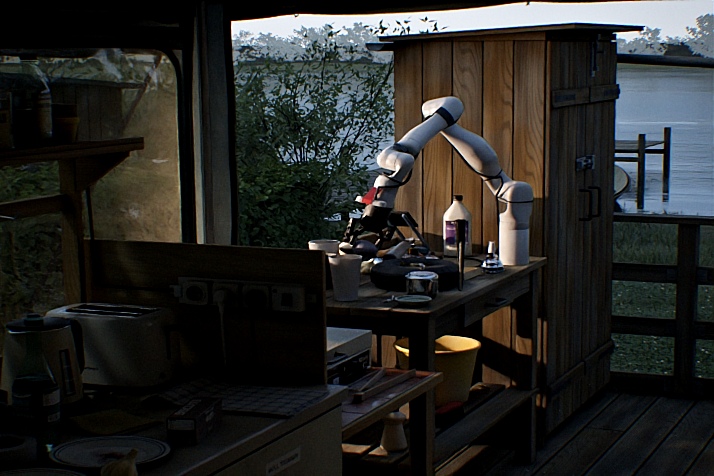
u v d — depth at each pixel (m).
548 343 4.903
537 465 4.794
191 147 3.758
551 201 4.824
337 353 3.414
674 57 5.497
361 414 3.187
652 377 5.742
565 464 4.803
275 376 3.058
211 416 2.630
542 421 4.946
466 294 4.040
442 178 4.924
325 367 3.014
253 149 10.188
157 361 2.945
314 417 2.883
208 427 2.614
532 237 4.839
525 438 4.789
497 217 4.600
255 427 2.665
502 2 3.356
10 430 2.657
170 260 3.106
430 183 4.945
